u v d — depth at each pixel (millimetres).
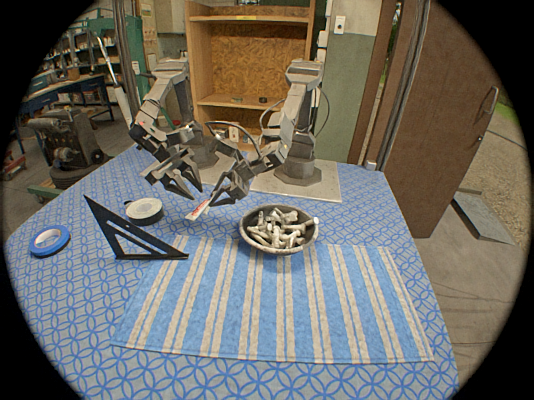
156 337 437
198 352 421
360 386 384
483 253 1726
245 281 558
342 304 518
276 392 376
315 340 451
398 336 456
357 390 378
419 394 363
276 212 702
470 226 2012
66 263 565
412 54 779
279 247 584
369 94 1192
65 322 438
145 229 692
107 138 3353
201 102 1635
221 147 529
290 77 645
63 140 1847
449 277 1532
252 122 2008
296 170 926
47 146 1917
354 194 904
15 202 1983
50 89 2664
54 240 627
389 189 949
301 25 1467
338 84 1198
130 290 522
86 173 1963
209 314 486
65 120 1756
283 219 695
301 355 426
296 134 880
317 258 627
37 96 2483
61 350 387
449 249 1761
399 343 444
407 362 415
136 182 906
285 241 608
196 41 1469
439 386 369
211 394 368
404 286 560
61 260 571
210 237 673
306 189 902
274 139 566
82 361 381
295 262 613
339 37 1067
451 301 1373
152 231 687
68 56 4866
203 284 546
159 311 483
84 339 417
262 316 489
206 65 1686
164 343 429
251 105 1590
